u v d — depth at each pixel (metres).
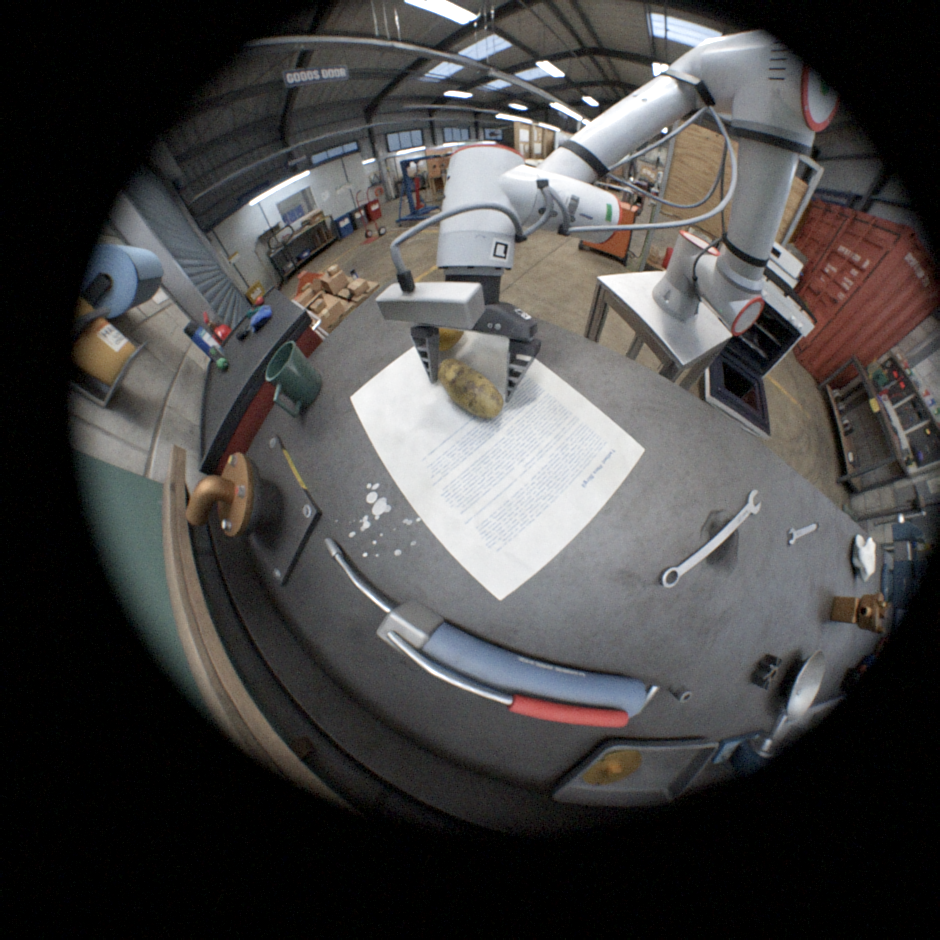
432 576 0.191
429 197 5.130
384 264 2.385
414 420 0.284
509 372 0.255
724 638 0.093
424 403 0.296
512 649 0.143
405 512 0.228
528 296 1.807
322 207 2.947
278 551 0.158
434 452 0.264
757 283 0.211
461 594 0.181
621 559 0.195
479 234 0.170
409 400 0.299
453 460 0.259
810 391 1.298
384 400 0.300
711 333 0.461
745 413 1.008
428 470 0.253
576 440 0.268
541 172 0.150
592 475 0.246
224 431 0.199
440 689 0.100
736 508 0.198
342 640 0.118
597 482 0.242
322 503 0.222
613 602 0.168
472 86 2.749
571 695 0.076
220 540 0.103
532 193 0.158
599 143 0.154
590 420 0.280
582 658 0.129
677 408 0.285
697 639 0.108
